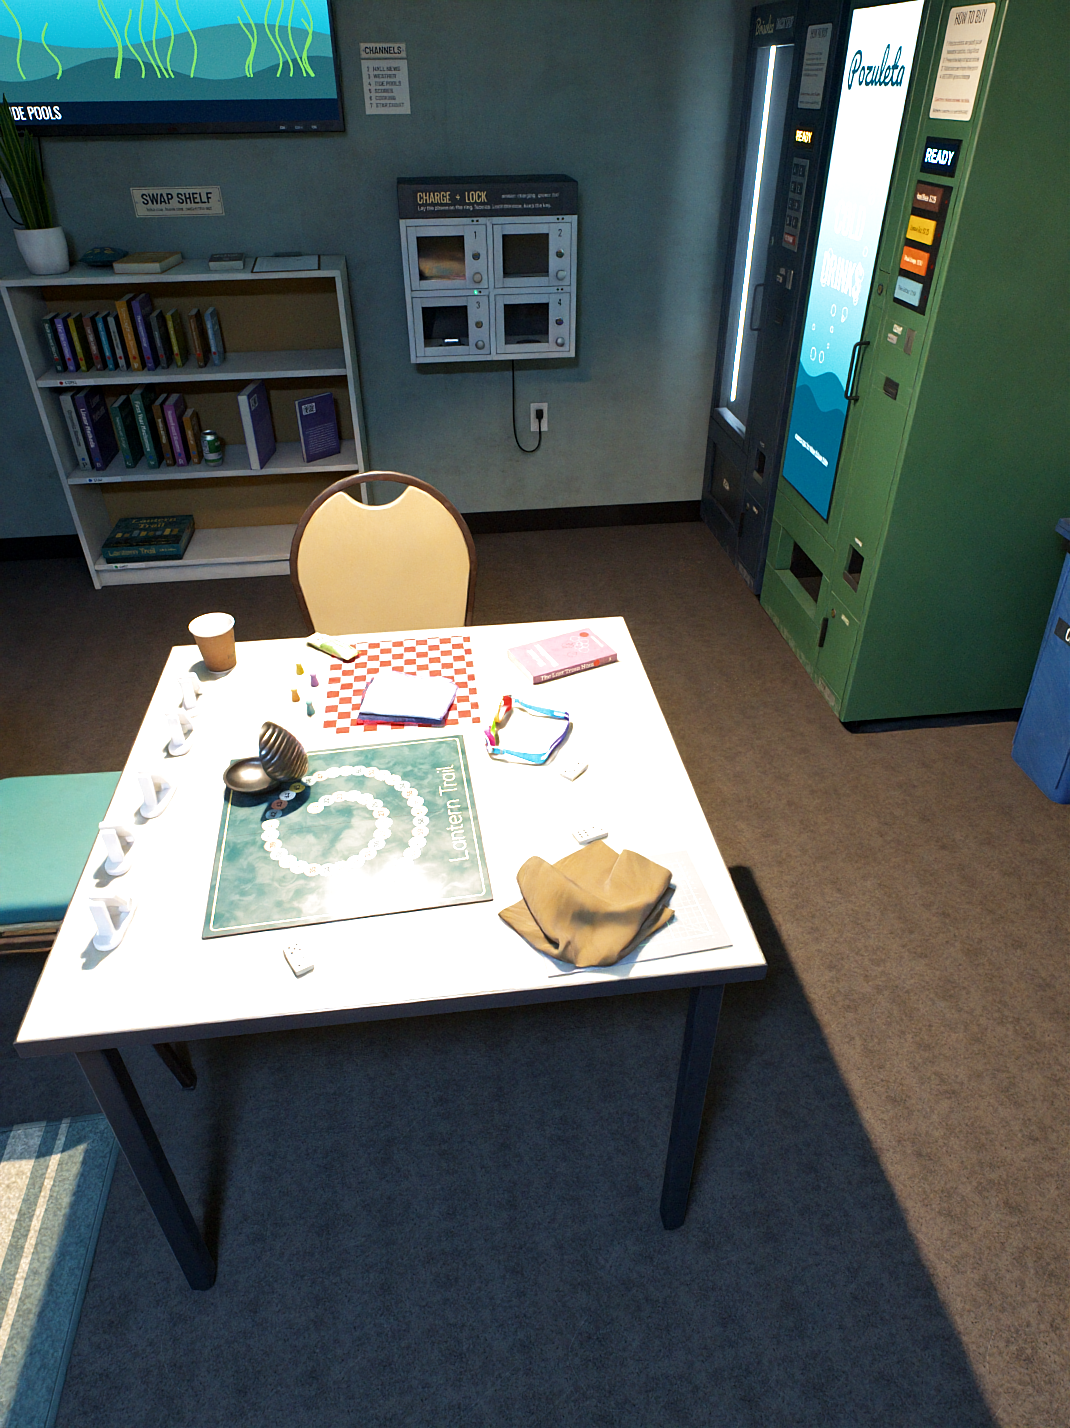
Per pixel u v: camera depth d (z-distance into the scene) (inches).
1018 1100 69.87
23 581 143.81
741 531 135.70
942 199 78.30
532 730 60.54
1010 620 101.04
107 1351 56.60
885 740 107.63
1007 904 86.30
